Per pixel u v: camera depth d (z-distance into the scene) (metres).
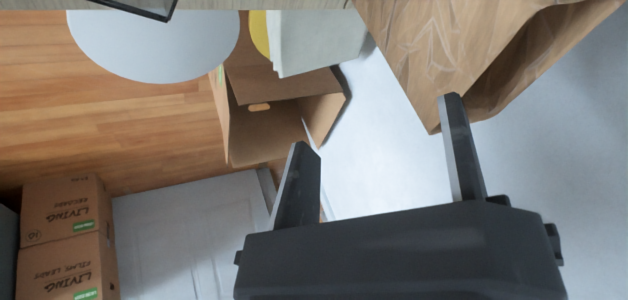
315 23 0.725
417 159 0.812
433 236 0.091
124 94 1.390
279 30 0.697
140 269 1.989
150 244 2.072
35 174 1.666
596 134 0.459
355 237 0.105
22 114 1.298
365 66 0.950
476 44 0.209
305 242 0.115
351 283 0.097
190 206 2.250
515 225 0.088
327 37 0.778
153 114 1.568
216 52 0.763
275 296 0.113
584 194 0.486
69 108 1.354
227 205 2.324
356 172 1.107
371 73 0.929
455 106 0.131
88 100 1.351
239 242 2.212
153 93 1.444
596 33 0.439
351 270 0.099
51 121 1.383
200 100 1.596
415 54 0.273
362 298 0.095
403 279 0.089
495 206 0.090
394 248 0.095
